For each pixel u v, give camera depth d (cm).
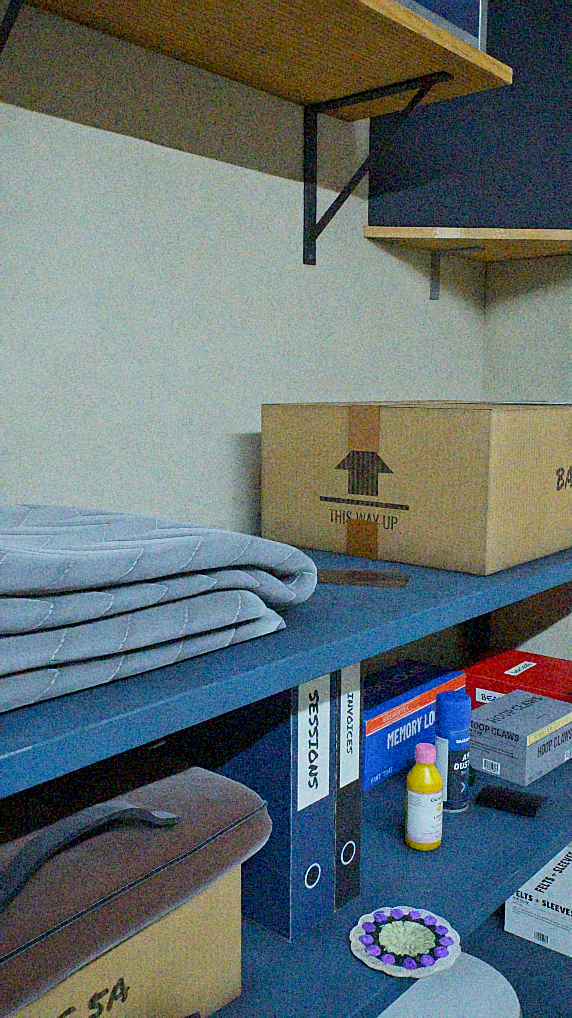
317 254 145.7
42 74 105.2
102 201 113.2
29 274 106.3
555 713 144.2
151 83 117.4
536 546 116.0
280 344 140.8
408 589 99.2
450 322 178.3
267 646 77.4
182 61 120.4
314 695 96.6
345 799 102.7
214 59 119.6
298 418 122.0
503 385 186.6
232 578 77.6
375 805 129.4
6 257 103.8
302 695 95.0
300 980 91.3
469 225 156.0
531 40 152.7
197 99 123.5
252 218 133.7
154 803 80.0
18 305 105.6
